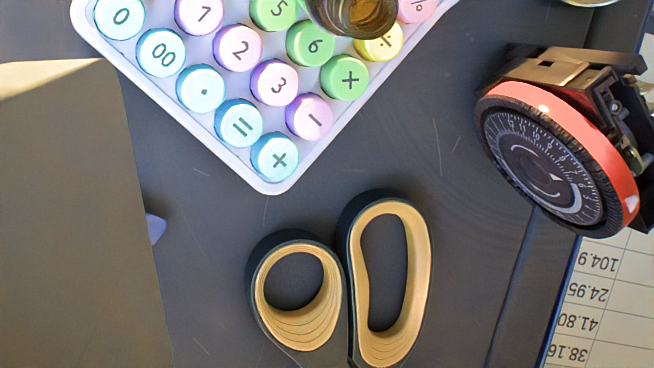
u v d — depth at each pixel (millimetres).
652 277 445
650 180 253
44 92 56
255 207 265
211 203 260
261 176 251
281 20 234
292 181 254
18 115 52
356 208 267
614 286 437
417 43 273
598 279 433
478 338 303
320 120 243
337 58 247
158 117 250
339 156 271
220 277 266
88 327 63
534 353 313
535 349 312
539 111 230
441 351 299
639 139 245
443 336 298
